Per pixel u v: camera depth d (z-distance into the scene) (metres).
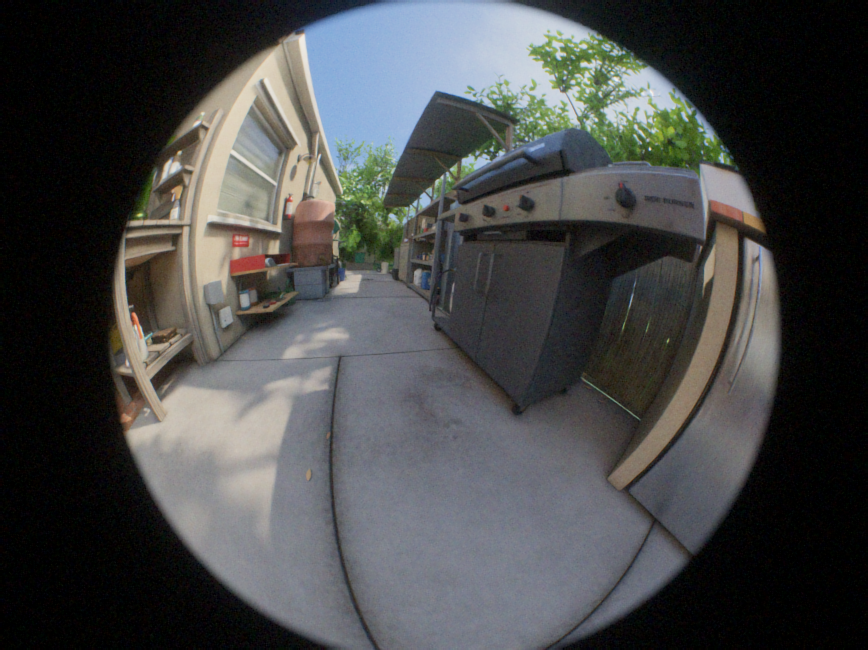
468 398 0.799
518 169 0.465
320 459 0.410
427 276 2.608
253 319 1.124
